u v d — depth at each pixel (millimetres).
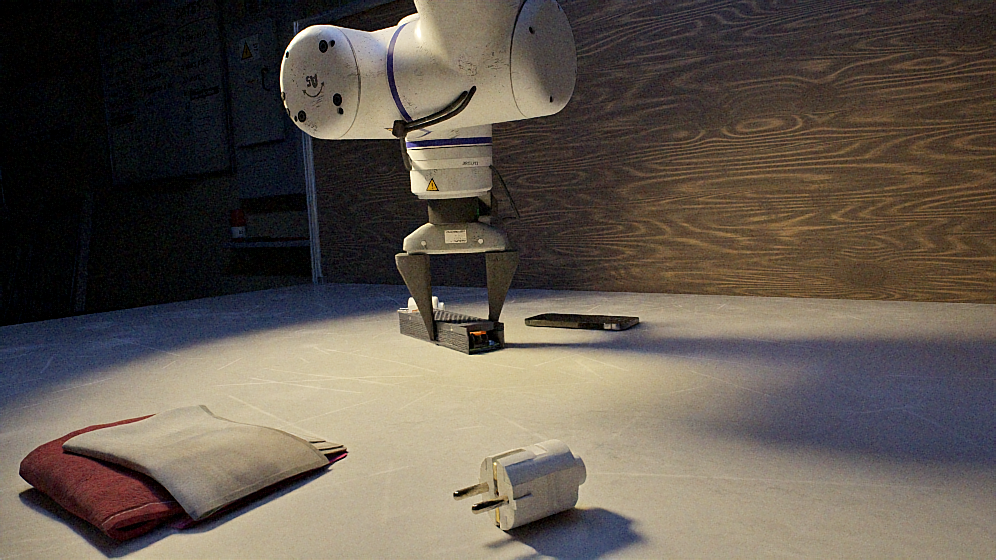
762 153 1061
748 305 1000
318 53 585
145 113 3106
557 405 538
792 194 1040
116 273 3467
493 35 525
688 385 577
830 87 994
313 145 1709
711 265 1128
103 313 1313
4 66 4035
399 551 315
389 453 448
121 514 340
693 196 1134
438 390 603
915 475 370
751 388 558
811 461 397
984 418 456
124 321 1179
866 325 801
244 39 2439
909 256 956
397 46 583
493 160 1376
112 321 1187
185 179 2895
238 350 848
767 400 522
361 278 1653
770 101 1046
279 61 2382
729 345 729
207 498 360
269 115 2400
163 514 351
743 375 601
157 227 3176
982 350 648
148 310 1324
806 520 325
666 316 939
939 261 935
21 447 501
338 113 586
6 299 3892
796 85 1021
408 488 388
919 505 335
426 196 753
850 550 296
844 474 376
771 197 1059
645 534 319
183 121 2926
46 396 656
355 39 586
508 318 993
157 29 2972
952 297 930
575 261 1285
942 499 340
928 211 937
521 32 517
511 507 320
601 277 1255
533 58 523
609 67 1201
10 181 4163
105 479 369
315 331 965
